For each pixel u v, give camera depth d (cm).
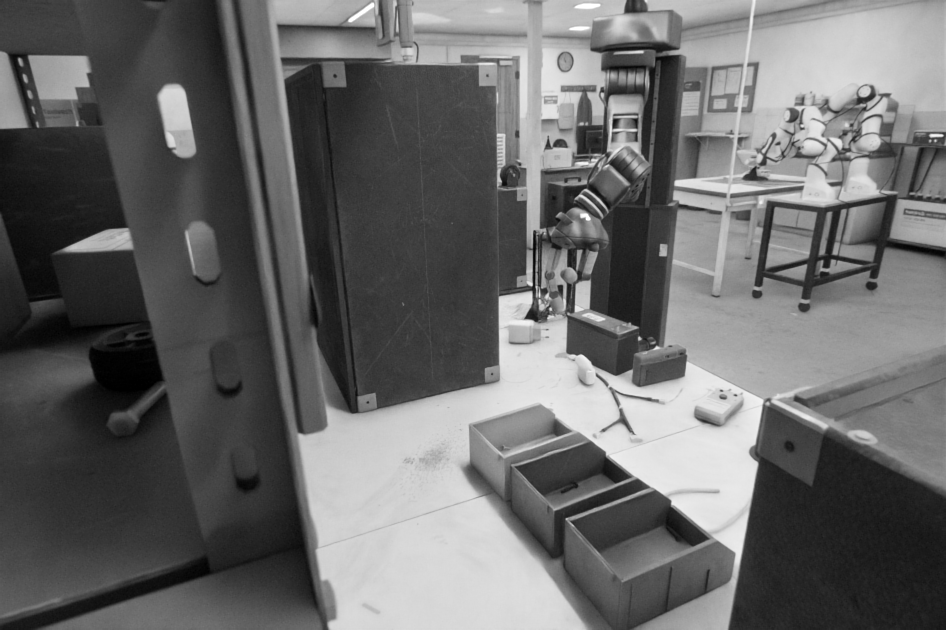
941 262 479.2
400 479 84.5
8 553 21.0
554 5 554.9
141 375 32.9
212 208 16.3
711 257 515.1
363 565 68.5
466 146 96.5
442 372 108.4
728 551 62.3
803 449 29.6
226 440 18.6
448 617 61.1
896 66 529.3
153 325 16.6
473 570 67.4
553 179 560.7
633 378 111.5
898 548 25.9
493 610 61.8
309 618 17.9
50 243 49.8
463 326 107.2
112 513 23.0
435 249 99.9
